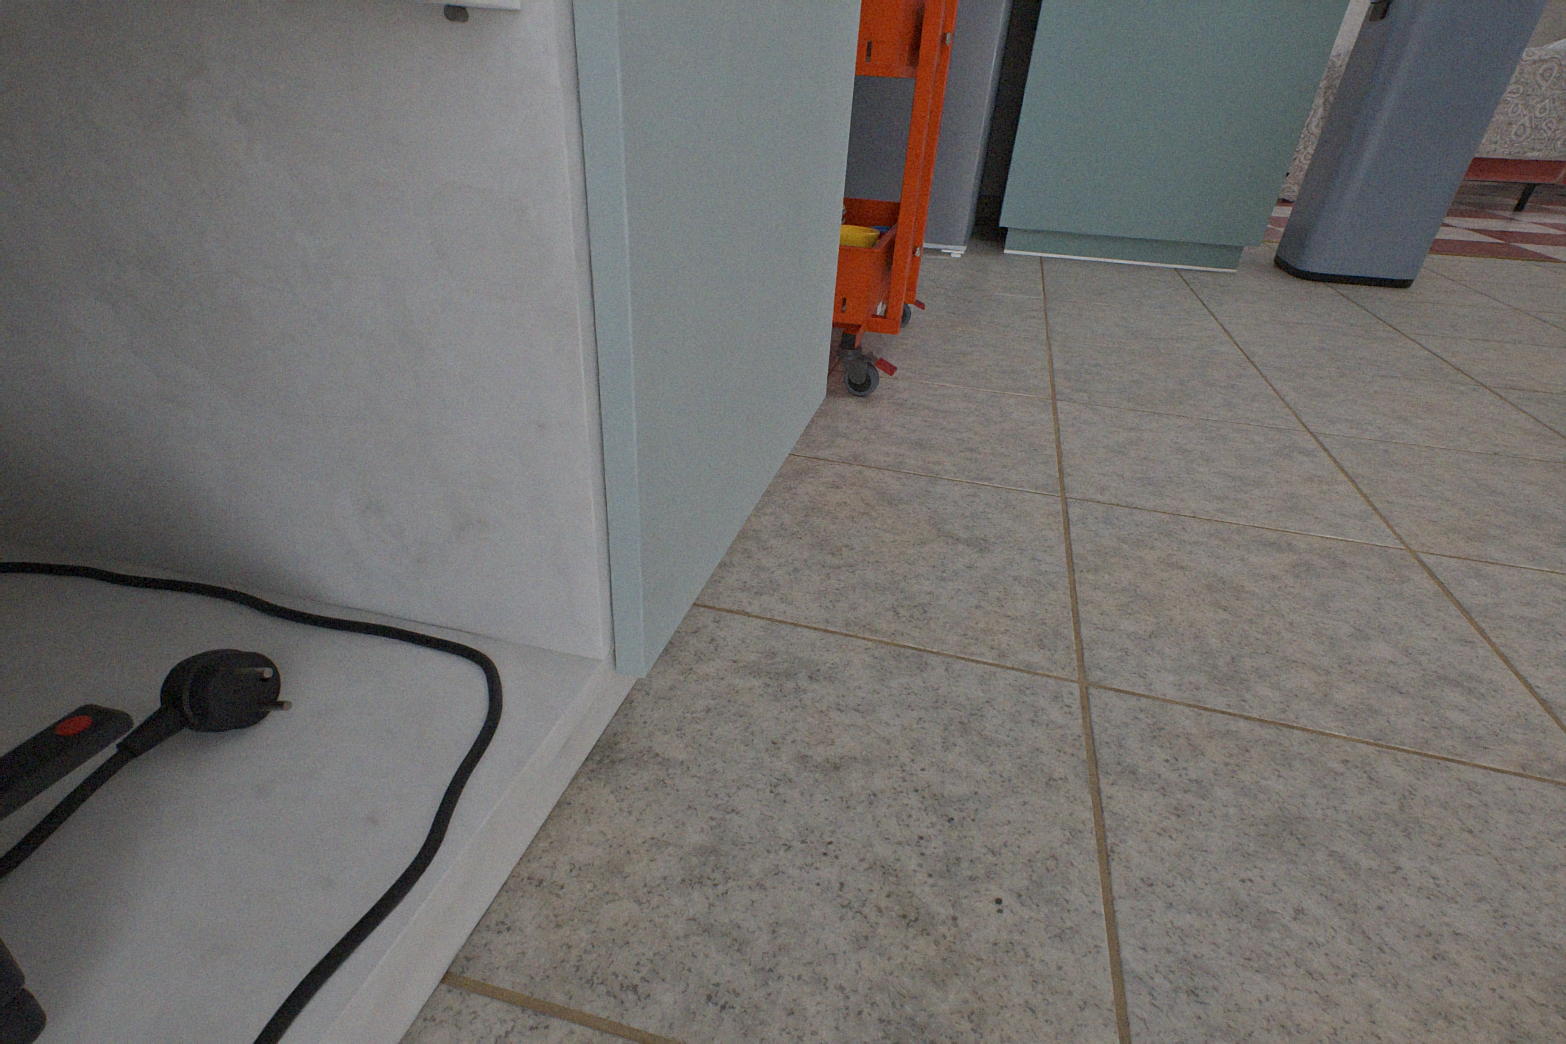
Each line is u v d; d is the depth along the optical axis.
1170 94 1.914
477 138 0.325
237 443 0.435
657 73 0.342
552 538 0.413
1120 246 2.139
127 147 0.367
